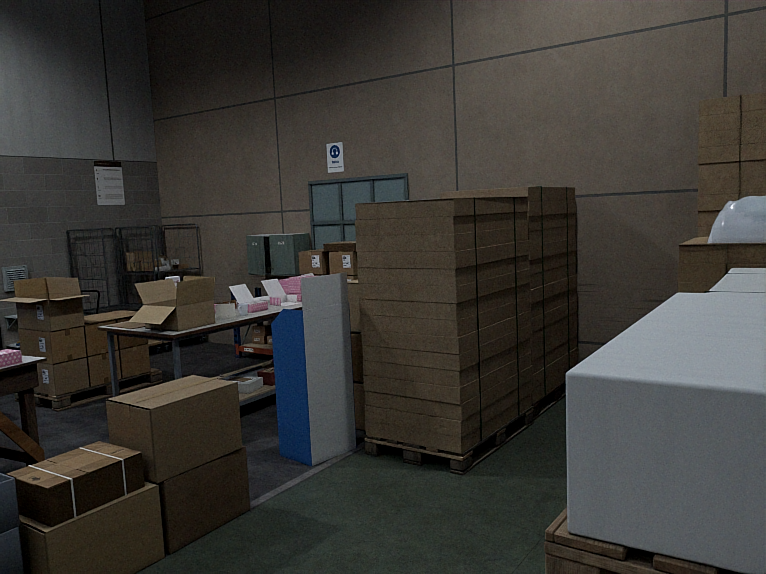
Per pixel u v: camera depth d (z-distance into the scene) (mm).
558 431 5076
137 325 5547
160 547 3417
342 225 7798
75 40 8541
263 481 4379
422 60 6965
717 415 1026
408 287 4397
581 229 6232
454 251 4168
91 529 3099
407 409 4534
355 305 5178
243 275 8881
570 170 6223
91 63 8733
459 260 4205
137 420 3427
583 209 6198
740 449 1014
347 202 7738
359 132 7531
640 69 5770
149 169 9516
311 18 7719
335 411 4748
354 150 7601
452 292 4208
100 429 5650
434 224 4228
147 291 5465
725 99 4713
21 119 8004
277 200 8369
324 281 4614
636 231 5953
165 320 5244
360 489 4181
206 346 9126
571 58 6092
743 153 4685
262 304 6135
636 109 5828
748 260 4008
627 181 5945
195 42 8859
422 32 6925
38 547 2964
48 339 6199
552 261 5658
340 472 4471
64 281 6541
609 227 6084
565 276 5958
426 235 4269
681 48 5569
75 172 8591
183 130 9206
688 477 1061
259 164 8469
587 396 1136
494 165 6650
